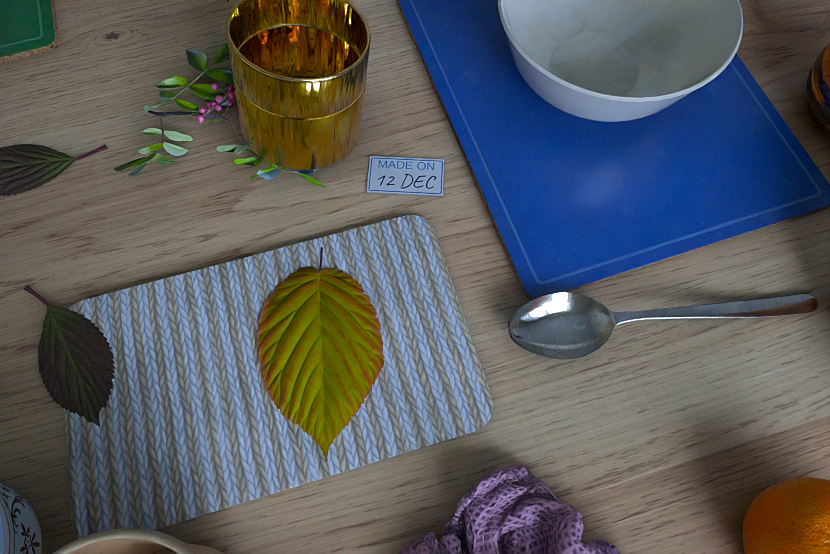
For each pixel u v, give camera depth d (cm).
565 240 35.5
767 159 37.8
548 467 31.1
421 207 37.2
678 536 29.8
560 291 34.3
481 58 41.0
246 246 36.1
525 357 33.4
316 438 31.1
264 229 36.6
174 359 32.9
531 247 35.4
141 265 35.6
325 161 36.9
